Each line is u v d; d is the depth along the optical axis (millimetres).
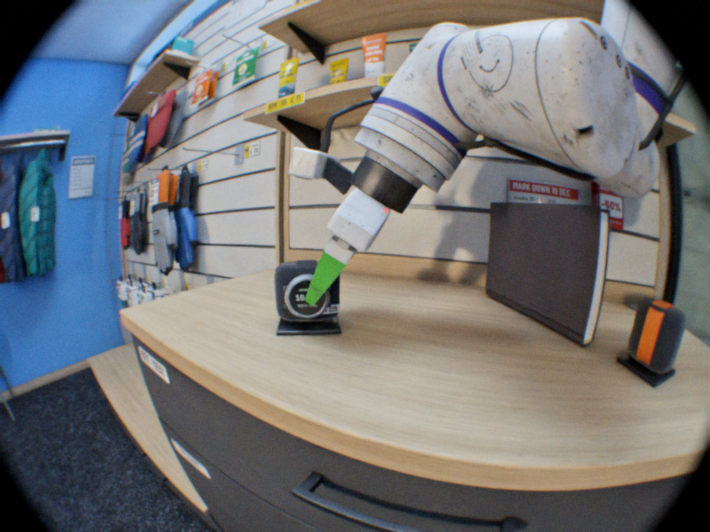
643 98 85
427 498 151
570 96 74
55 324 1132
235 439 242
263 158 687
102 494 512
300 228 673
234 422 232
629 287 349
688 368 112
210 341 268
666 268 296
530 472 105
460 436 143
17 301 798
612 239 359
